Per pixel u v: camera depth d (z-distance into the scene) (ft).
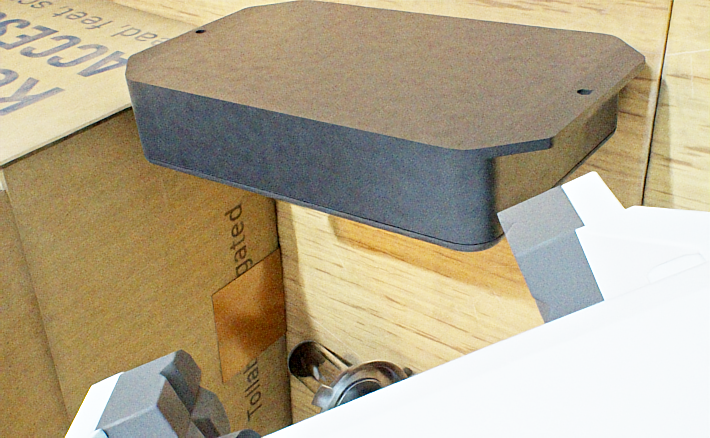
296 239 1.196
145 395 0.403
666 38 0.773
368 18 0.906
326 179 0.713
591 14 0.798
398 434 0.238
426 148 0.635
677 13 0.753
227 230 1.113
